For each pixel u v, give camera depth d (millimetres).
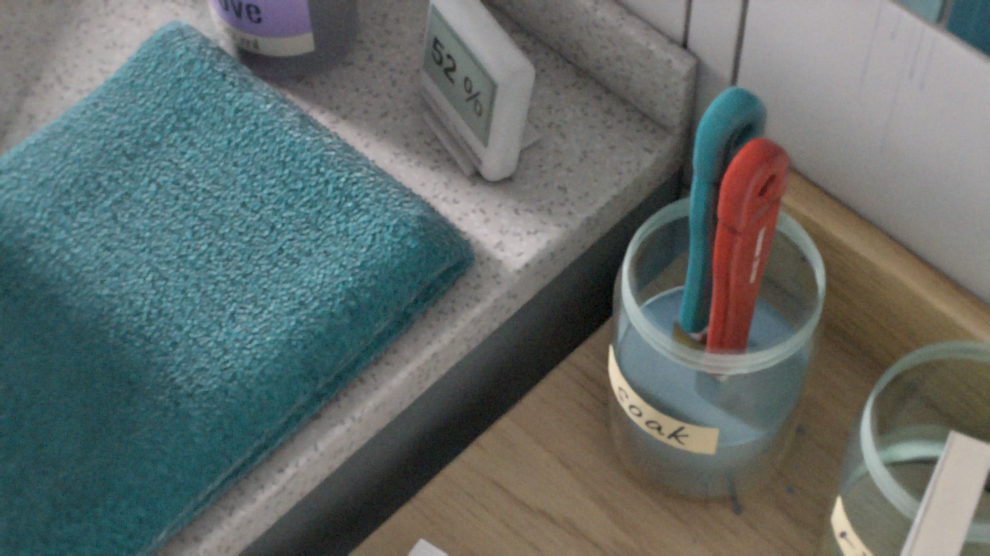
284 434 742
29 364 747
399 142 836
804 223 791
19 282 771
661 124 835
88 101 825
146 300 765
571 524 777
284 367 744
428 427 826
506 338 832
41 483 715
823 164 780
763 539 771
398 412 782
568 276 843
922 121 711
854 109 739
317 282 765
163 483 715
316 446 745
